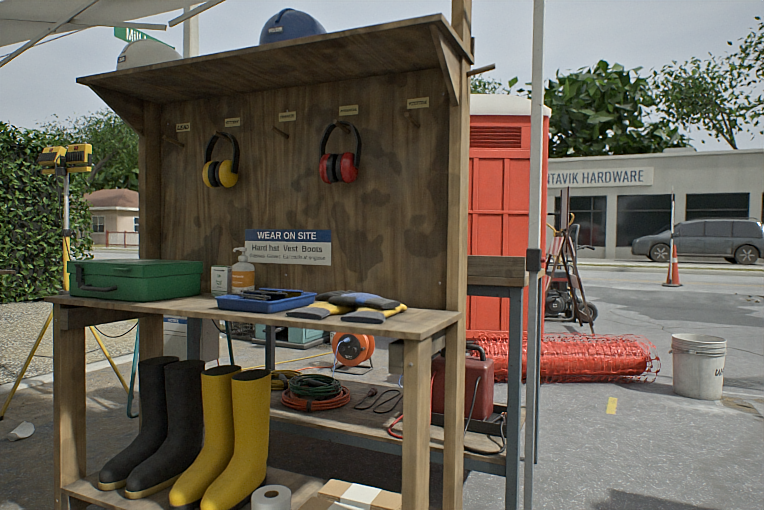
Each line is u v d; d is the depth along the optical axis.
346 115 1.627
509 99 4.240
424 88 1.516
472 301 4.238
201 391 1.766
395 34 1.257
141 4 2.208
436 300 1.515
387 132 1.569
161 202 1.972
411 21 1.199
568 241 5.117
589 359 3.366
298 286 1.717
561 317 6.300
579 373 3.401
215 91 1.777
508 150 4.193
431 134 1.510
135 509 1.512
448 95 1.486
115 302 1.504
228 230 1.837
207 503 1.444
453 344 1.423
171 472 1.656
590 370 3.294
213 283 1.685
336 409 2.148
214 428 1.636
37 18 2.433
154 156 1.943
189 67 1.526
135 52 1.650
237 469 1.551
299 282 1.715
